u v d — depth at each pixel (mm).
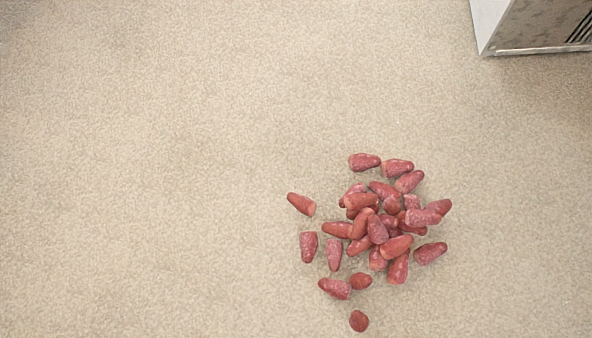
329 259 772
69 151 853
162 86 888
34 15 932
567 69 893
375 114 870
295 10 932
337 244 776
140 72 896
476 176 836
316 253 800
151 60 903
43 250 804
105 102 879
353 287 765
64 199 829
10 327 770
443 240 805
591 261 794
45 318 773
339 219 816
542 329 765
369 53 905
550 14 775
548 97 877
